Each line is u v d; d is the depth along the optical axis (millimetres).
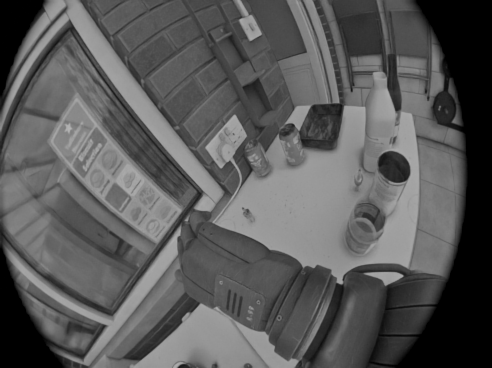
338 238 238
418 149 577
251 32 402
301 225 314
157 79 298
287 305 59
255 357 197
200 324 319
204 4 295
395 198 144
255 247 96
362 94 999
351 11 520
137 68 262
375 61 670
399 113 175
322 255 241
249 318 74
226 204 526
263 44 453
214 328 294
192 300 528
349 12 540
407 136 199
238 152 497
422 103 425
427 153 477
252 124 506
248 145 458
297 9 783
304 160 425
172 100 335
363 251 166
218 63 379
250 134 511
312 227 293
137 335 365
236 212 470
